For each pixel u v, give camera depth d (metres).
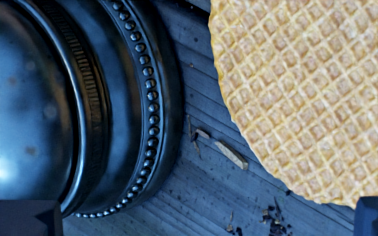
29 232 0.098
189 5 0.370
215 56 0.349
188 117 0.371
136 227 0.405
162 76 0.362
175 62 0.366
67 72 0.344
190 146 0.375
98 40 0.356
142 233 0.403
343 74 0.315
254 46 0.336
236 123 0.349
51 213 0.104
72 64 0.344
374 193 0.319
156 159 0.372
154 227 0.398
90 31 0.357
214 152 0.367
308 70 0.324
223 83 0.350
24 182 0.346
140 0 0.366
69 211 0.366
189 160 0.377
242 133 0.348
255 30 0.335
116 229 0.414
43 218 0.103
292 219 0.350
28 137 0.339
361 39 0.307
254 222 0.362
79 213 0.402
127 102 0.358
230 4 0.338
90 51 0.352
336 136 0.323
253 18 0.335
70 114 0.345
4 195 0.350
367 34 0.306
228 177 0.366
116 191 0.376
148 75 0.359
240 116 0.348
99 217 0.419
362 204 0.105
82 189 0.357
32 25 0.348
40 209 0.104
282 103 0.334
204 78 0.362
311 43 0.321
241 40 0.339
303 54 0.325
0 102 0.337
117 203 0.384
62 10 0.356
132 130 0.361
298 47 0.325
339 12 0.312
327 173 0.329
